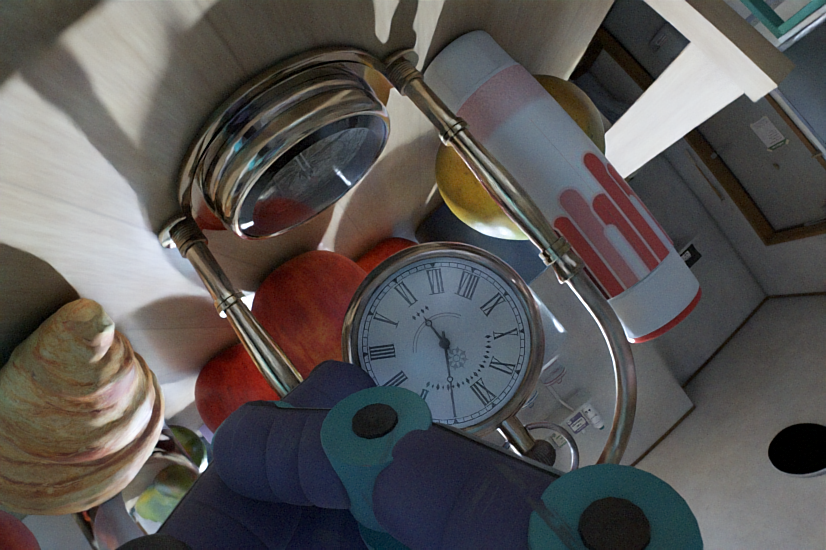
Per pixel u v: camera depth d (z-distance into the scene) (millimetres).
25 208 65
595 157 118
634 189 3050
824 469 1458
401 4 93
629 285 115
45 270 82
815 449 1498
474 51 122
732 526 1582
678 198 3031
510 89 119
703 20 327
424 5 99
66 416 95
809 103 1437
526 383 99
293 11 74
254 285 198
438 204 330
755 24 1400
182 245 106
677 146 2863
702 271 2966
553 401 2604
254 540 50
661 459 2376
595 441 2565
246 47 74
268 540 52
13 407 89
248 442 52
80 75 54
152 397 135
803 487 1489
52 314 97
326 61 90
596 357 2623
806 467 1493
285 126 88
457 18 114
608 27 2782
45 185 65
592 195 115
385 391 55
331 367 78
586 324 2647
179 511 51
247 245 154
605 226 115
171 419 329
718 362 2781
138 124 71
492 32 135
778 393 2035
